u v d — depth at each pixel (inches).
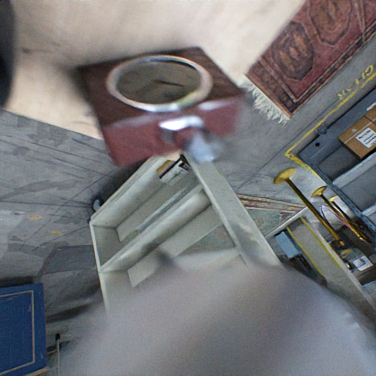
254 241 42.21
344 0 47.70
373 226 74.41
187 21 9.41
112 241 61.46
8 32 5.69
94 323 2.20
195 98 7.80
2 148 42.57
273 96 61.74
